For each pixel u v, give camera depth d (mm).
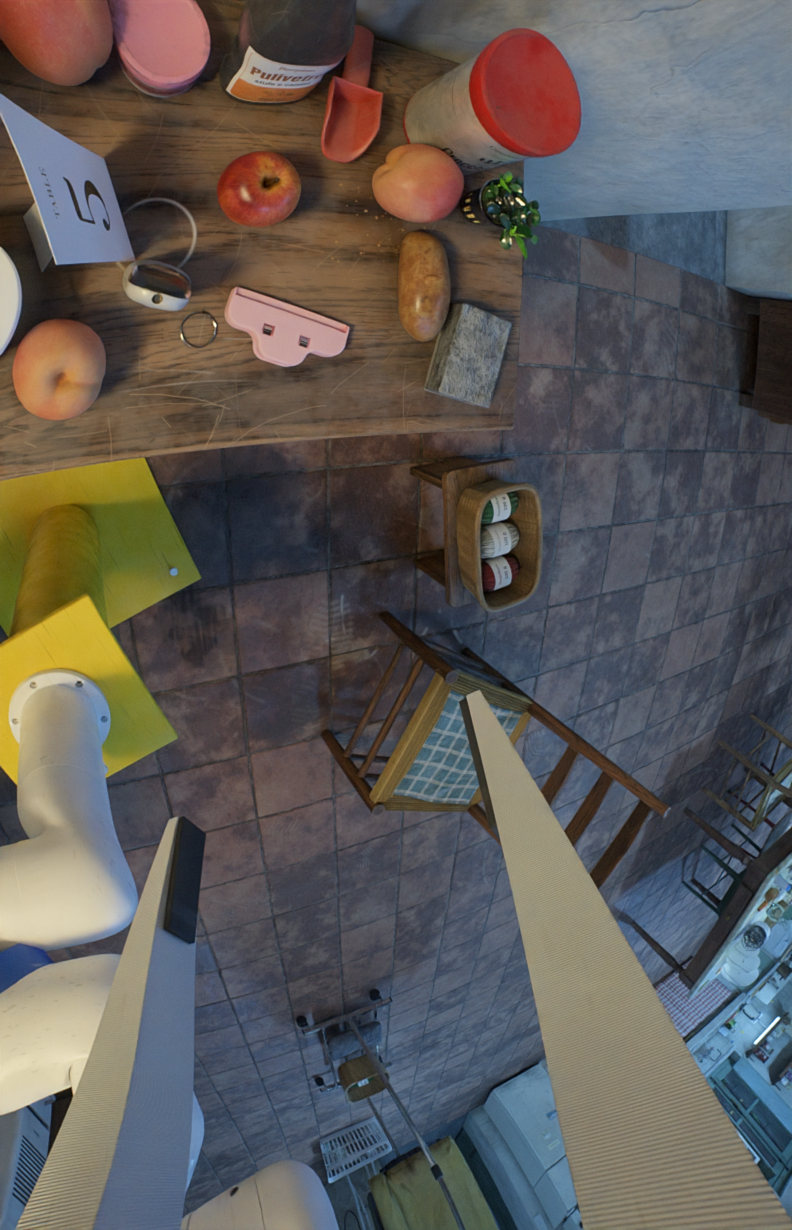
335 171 461
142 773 1500
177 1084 91
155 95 362
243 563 1414
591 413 1716
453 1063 3510
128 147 375
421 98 428
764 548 2532
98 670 641
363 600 1607
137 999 99
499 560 1431
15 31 280
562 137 400
